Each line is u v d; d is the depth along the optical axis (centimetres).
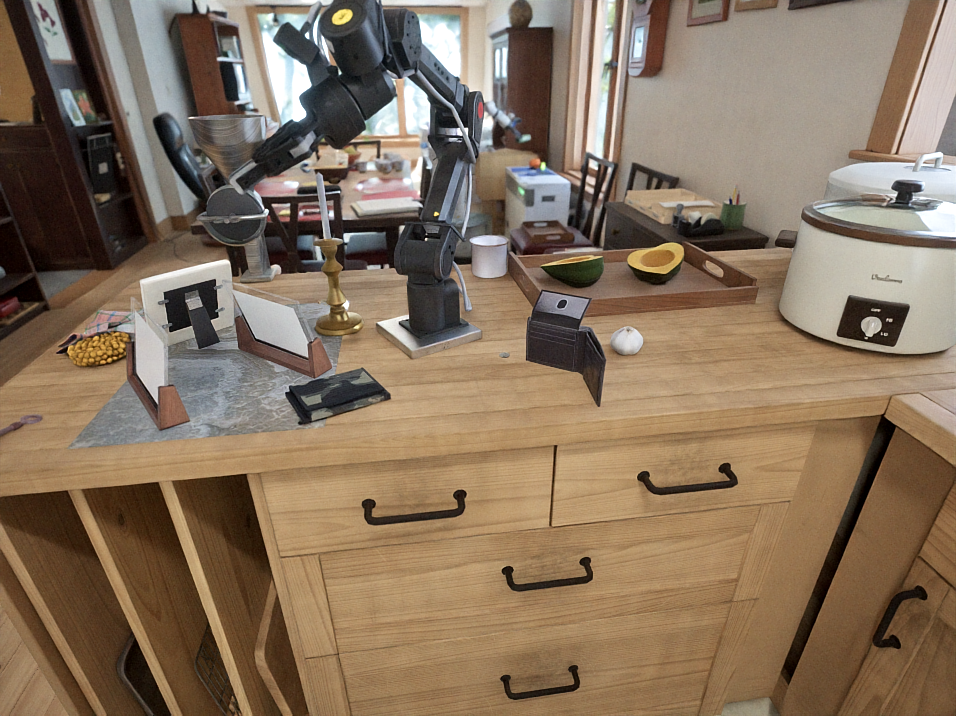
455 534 82.1
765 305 108.2
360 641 90.3
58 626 82.7
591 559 89.8
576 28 388.2
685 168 252.6
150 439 69.9
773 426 80.9
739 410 75.8
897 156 141.8
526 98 458.5
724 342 93.6
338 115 64.5
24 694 132.3
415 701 100.8
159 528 92.7
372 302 111.9
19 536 76.1
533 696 98.2
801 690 110.3
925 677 80.4
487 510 80.8
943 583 75.7
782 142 187.5
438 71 80.9
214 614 85.9
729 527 89.8
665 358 88.6
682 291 105.5
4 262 334.2
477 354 90.6
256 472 69.6
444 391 80.1
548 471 79.0
